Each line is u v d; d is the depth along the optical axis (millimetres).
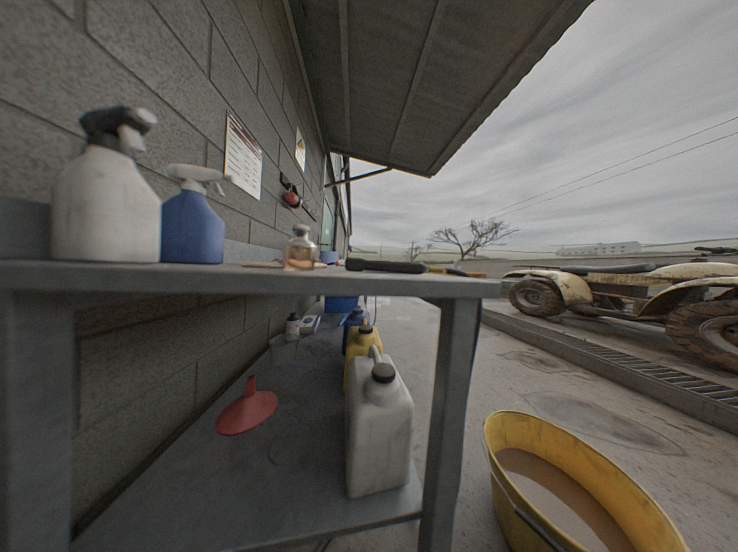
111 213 199
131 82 322
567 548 297
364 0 867
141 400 378
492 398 854
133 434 369
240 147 617
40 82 233
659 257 2497
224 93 535
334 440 404
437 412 272
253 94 673
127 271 166
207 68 476
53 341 194
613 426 726
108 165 207
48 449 196
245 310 733
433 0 837
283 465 349
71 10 252
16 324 171
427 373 1033
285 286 190
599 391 944
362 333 557
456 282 225
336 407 497
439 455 259
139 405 375
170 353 433
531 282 2072
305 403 506
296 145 1141
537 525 314
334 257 1761
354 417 300
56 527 206
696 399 792
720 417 738
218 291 179
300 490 312
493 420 534
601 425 728
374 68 1162
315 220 1778
